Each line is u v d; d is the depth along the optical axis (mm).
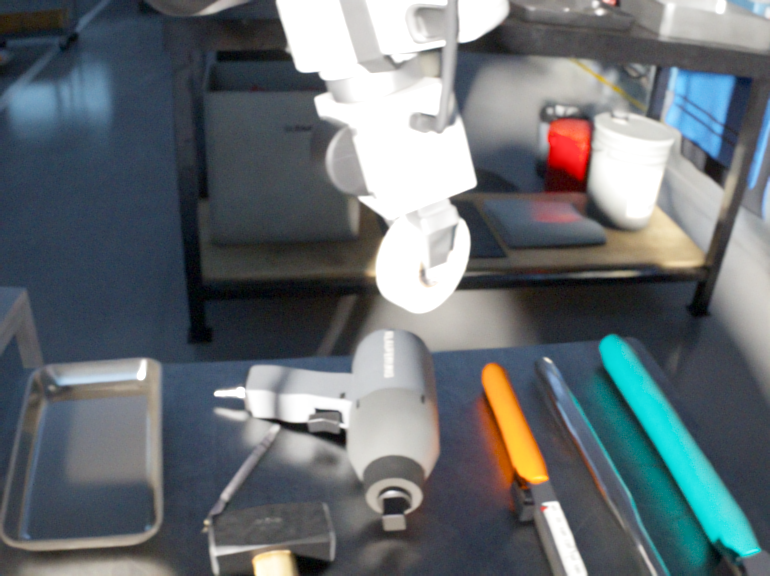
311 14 387
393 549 604
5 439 670
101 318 2296
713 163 2653
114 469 642
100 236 2767
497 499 660
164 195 3113
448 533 622
